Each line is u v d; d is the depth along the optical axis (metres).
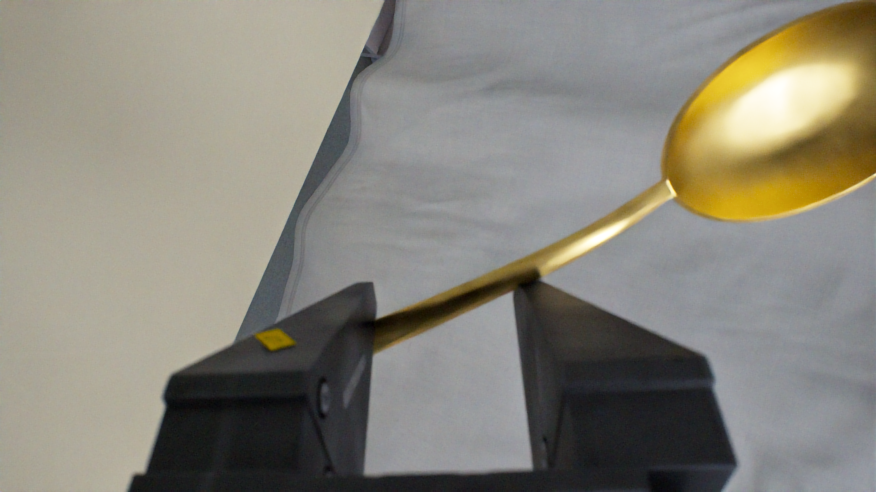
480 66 0.449
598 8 0.402
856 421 0.271
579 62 0.411
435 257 0.405
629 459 0.101
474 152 0.428
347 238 0.447
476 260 0.391
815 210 0.309
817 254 0.309
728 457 0.100
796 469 0.284
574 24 0.412
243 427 0.108
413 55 0.488
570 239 0.181
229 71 0.403
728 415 0.301
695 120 0.186
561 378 0.111
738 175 0.193
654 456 0.101
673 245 0.344
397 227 0.431
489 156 0.421
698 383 0.108
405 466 0.382
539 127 0.394
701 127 0.189
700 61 0.367
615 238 0.360
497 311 0.376
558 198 0.390
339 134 1.697
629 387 0.109
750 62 0.180
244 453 0.105
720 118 0.191
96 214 0.360
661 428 0.104
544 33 0.426
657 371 0.109
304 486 0.097
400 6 0.497
